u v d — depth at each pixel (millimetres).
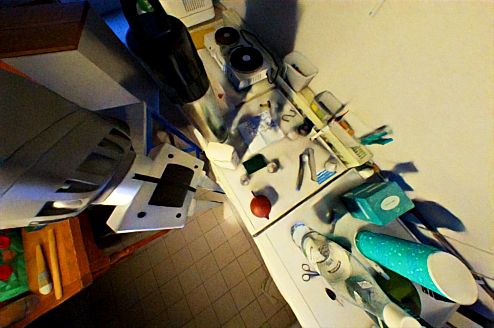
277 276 402
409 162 396
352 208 432
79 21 868
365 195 386
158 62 191
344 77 428
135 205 110
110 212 839
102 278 1079
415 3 250
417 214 430
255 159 493
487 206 307
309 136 548
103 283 1069
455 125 285
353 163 476
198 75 235
